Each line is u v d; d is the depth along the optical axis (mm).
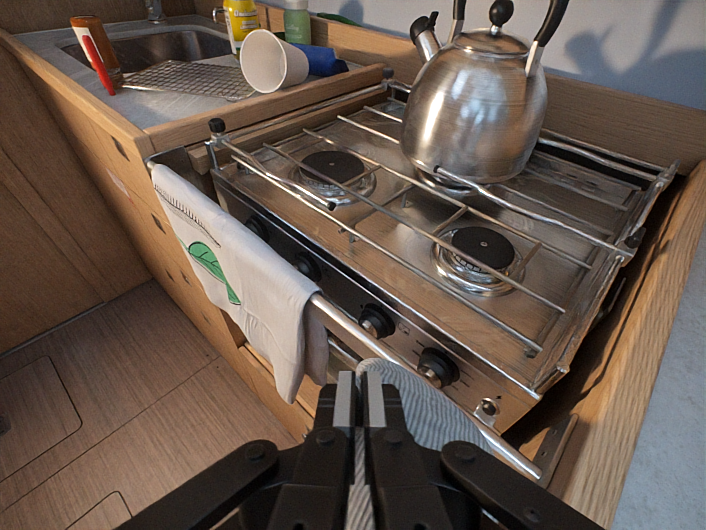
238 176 496
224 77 660
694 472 199
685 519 182
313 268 396
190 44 996
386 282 360
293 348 352
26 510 885
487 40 367
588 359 317
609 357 252
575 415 227
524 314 337
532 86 373
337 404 109
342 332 285
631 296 325
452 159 414
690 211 357
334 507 65
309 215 436
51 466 958
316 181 450
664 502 187
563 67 580
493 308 341
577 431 212
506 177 431
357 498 137
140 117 516
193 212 390
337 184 426
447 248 353
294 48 576
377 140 596
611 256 326
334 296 411
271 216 415
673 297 269
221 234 354
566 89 512
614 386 214
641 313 258
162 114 527
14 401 1080
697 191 386
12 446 990
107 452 988
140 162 520
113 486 930
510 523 69
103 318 1315
